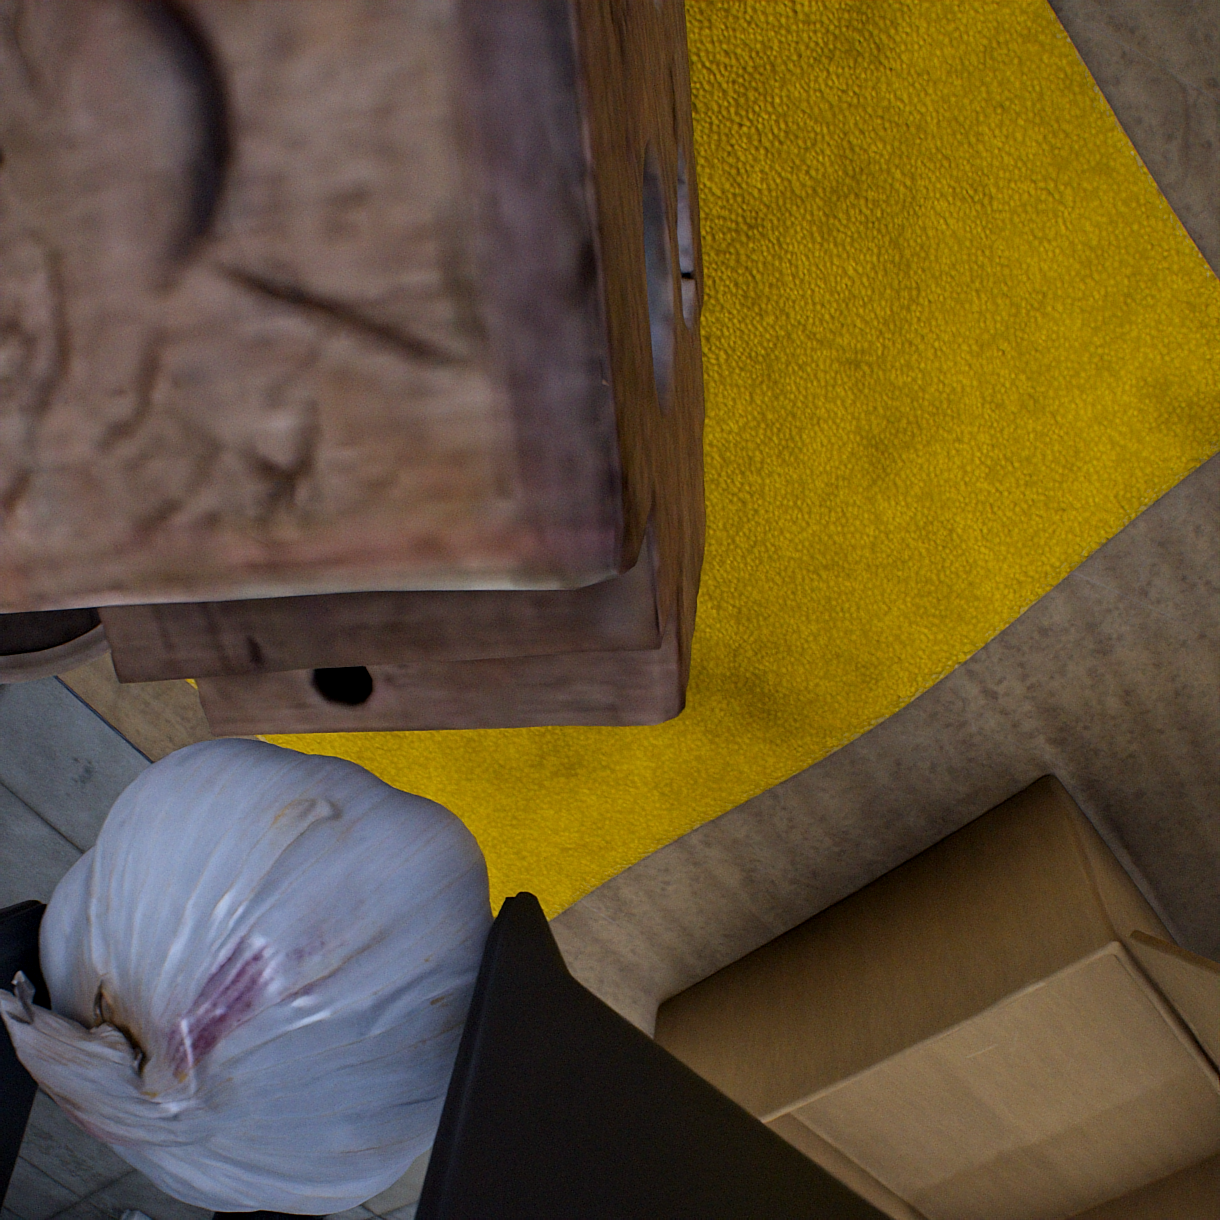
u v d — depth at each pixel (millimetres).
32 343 72
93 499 80
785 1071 255
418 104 58
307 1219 2191
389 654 108
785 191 182
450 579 80
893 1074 327
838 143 175
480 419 71
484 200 61
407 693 131
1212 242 171
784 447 214
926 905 257
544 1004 63
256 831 83
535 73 56
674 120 128
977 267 184
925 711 248
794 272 192
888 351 198
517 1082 51
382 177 62
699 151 180
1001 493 211
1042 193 173
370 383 70
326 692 135
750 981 295
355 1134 84
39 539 82
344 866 85
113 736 1475
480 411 71
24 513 80
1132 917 231
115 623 111
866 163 176
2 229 66
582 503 74
